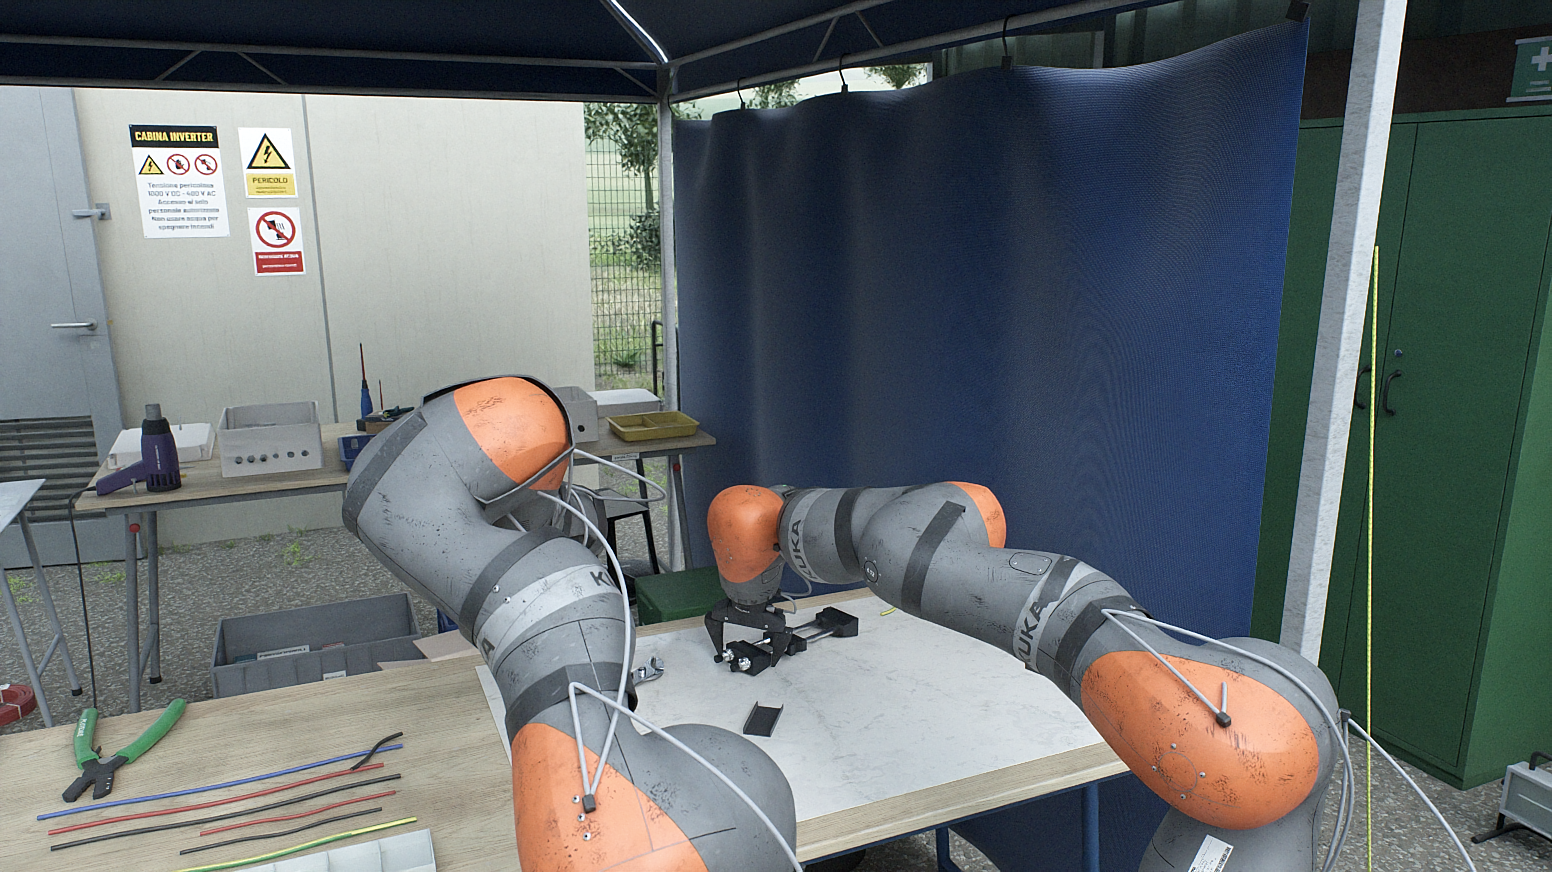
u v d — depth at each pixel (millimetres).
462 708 1693
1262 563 3413
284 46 3422
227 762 1536
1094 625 1114
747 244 3385
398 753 1560
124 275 4511
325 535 4956
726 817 834
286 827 1381
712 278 3596
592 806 804
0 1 3032
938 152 2270
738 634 1965
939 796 1451
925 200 2320
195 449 3189
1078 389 1912
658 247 18490
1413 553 2932
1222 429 1629
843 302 2815
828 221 2809
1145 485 1774
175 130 4469
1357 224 1387
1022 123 2030
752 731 1615
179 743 1588
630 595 4179
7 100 4117
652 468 6045
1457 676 2850
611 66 3846
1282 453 3301
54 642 3295
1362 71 1359
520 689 897
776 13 2976
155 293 4572
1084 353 1879
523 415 1021
